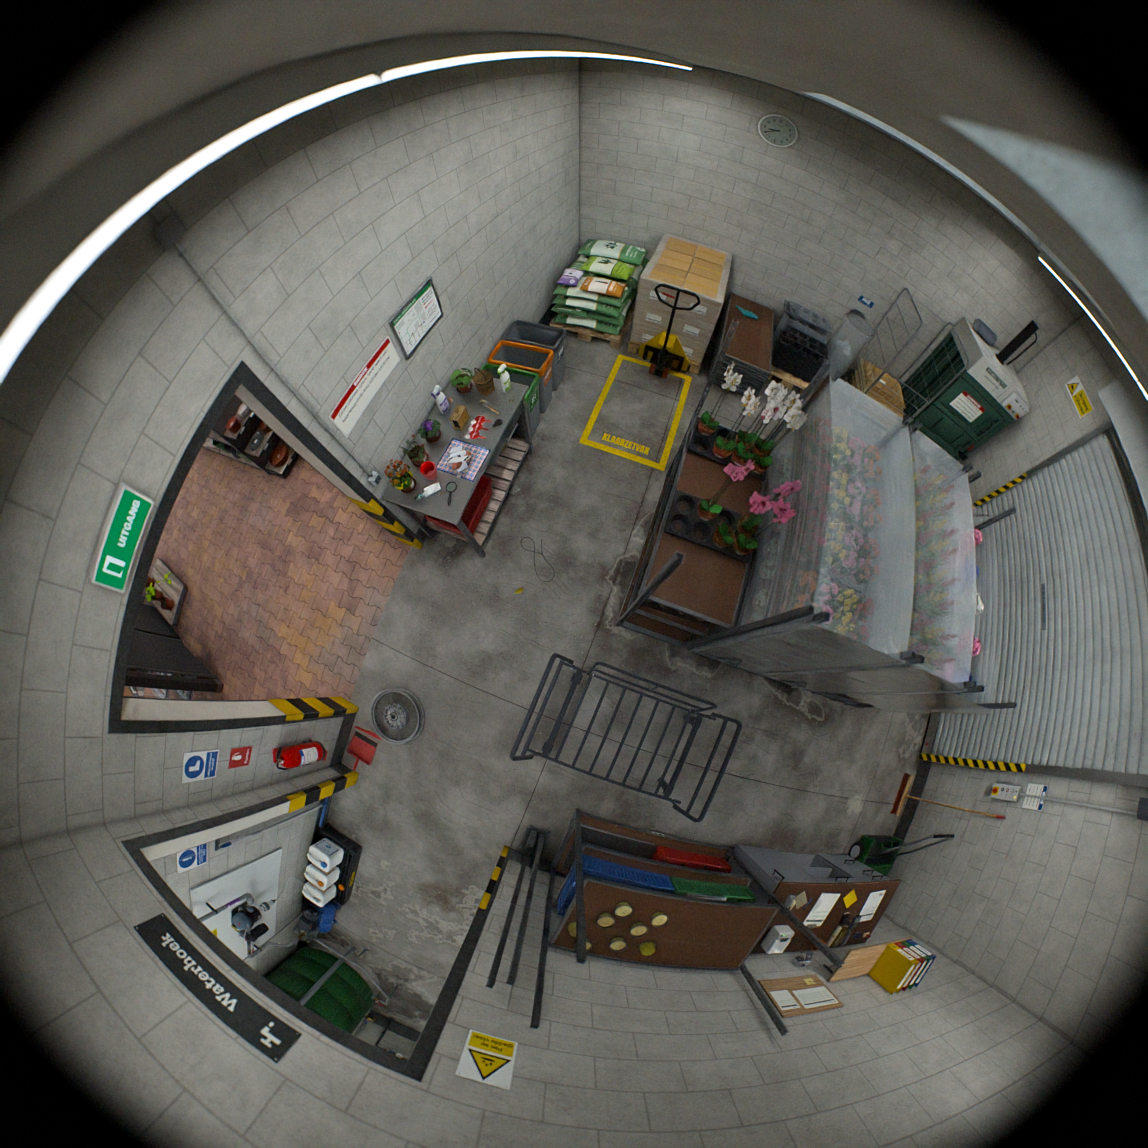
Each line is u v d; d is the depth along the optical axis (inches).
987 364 67.83
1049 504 59.71
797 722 113.04
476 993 37.91
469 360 109.34
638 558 127.37
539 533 129.80
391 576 126.99
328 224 37.86
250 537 132.09
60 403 11.73
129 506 26.82
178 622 123.05
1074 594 44.92
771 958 58.66
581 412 141.29
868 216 66.47
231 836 55.65
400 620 123.35
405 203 49.41
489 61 28.80
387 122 28.80
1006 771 56.23
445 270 75.32
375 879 100.19
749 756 111.06
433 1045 22.11
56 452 13.26
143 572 32.84
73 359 11.21
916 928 53.59
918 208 48.64
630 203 111.06
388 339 70.97
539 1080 19.56
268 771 72.22
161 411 28.47
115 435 21.91
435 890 100.18
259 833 65.44
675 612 95.30
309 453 65.86
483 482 120.99
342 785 100.11
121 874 15.59
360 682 118.32
